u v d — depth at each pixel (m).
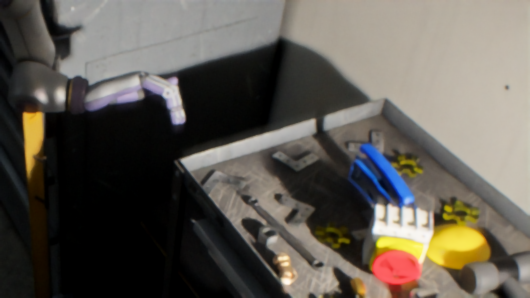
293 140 1.664
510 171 1.558
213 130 2.168
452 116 1.645
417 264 1.347
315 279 1.413
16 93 1.521
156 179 2.207
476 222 1.492
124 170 2.142
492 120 1.562
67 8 1.774
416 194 1.545
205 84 2.055
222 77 2.061
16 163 2.429
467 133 1.623
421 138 1.625
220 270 1.552
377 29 1.765
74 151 2.038
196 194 1.551
